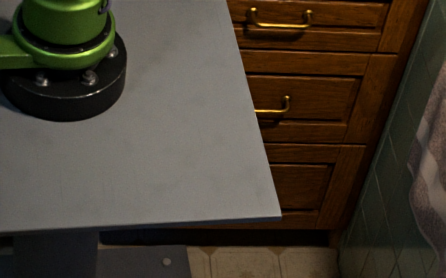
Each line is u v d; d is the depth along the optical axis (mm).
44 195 1322
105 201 1329
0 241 2286
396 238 1978
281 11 1809
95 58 1373
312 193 2181
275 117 2016
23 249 1666
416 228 1874
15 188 1323
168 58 1516
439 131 1499
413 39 1915
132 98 1454
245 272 2320
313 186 2165
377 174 2099
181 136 1420
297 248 2384
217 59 1529
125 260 2282
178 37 1549
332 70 1922
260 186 1381
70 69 1366
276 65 1899
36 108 1393
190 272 2284
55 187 1333
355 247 2234
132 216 1319
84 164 1365
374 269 2104
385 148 2053
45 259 1657
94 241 1689
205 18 1585
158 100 1458
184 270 2285
